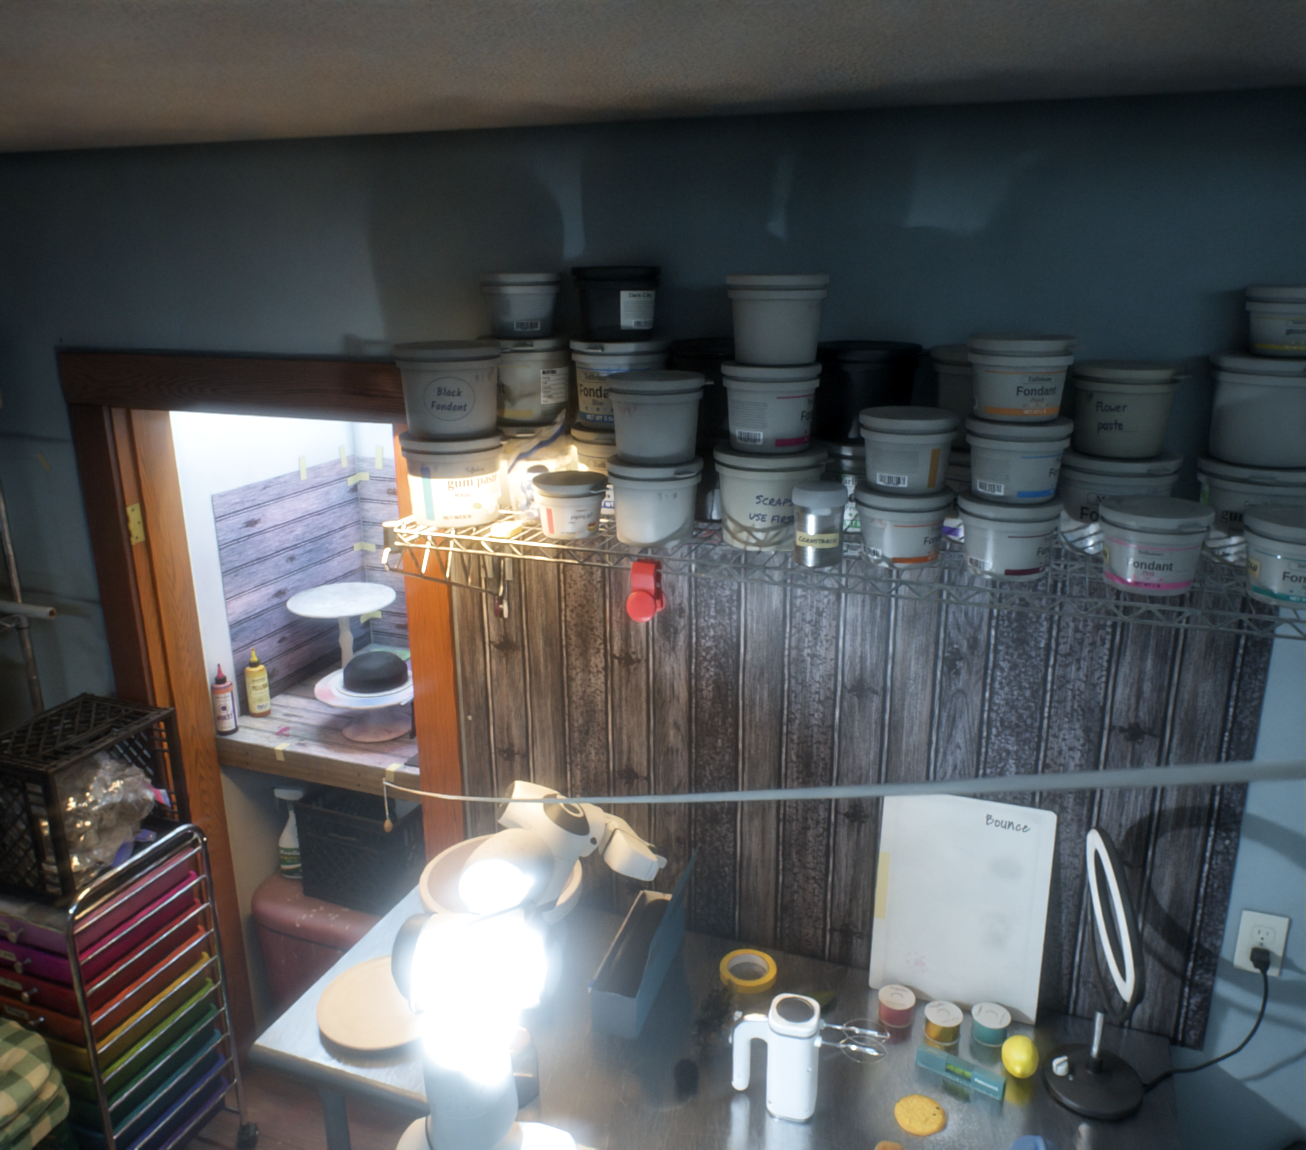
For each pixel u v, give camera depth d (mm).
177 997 2504
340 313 2107
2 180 2321
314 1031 1905
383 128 1882
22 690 2761
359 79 1347
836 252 1739
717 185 1778
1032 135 1592
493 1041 1292
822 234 1739
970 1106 1729
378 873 2733
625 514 1617
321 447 3129
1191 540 1347
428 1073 1287
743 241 1788
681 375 1611
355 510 3308
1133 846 1828
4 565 2656
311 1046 1869
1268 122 1485
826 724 1970
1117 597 1725
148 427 2491
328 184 2038
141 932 2382
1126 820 1820
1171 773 237
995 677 1834
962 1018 1871
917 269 1702
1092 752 1808
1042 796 1860
